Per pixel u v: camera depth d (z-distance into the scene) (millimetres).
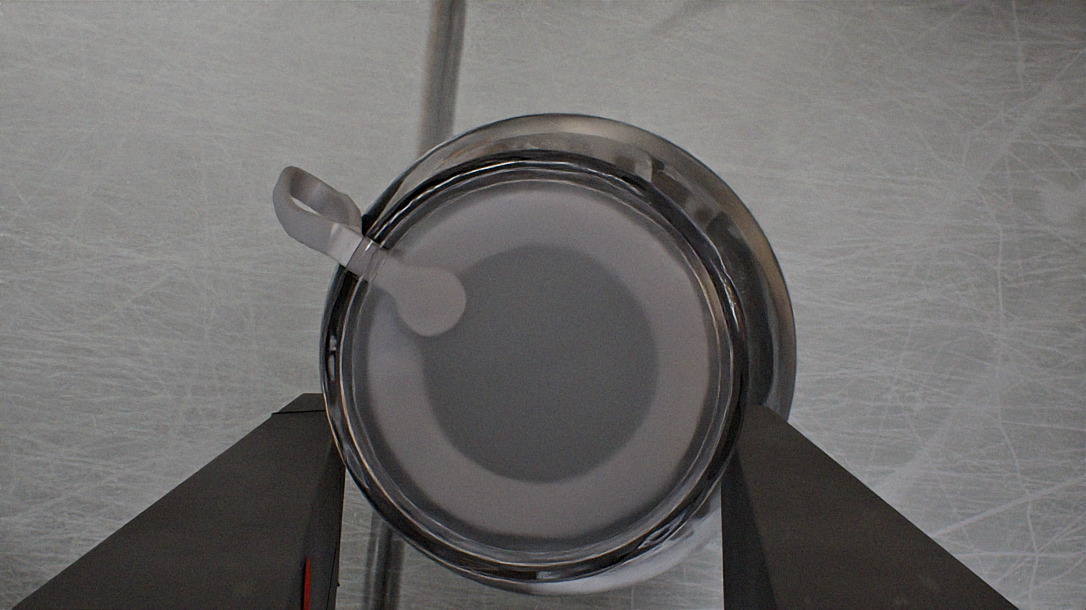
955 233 563
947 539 564
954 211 563
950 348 563
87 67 571
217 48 570
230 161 570
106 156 571
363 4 568
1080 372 562
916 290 564
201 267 570
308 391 569
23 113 571
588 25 566
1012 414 563
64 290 571
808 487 331
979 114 563
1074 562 563
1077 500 563
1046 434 563
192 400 570
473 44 567
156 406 571
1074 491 563
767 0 564
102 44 571
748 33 565
